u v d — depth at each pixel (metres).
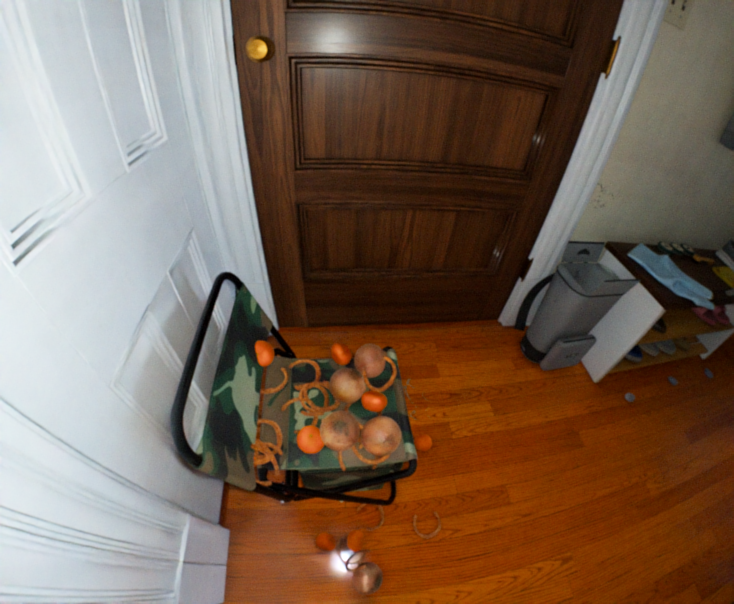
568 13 0.535
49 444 0.226
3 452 0.175
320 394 0.645
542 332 1.021
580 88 0.647
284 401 0.617
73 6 0.235
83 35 0.263
